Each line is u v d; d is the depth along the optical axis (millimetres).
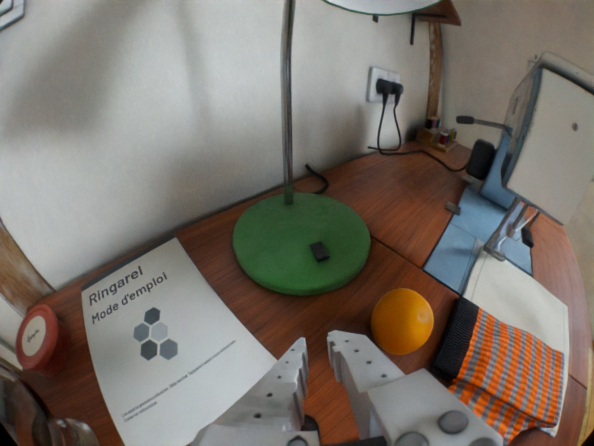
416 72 515
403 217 283
